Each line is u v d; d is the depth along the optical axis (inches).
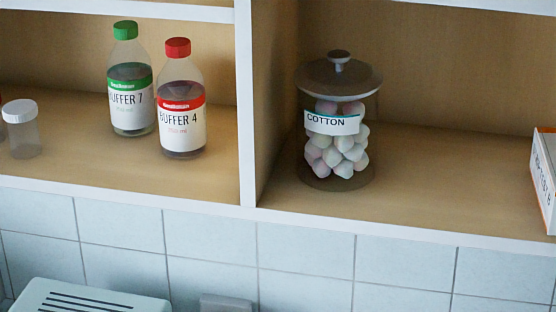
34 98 52.32
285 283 56.89
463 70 47.00
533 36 45.18
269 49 41.67
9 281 62.69
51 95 52.61
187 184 44.20
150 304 54.17
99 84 52.60
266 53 41.18
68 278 61.10
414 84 48.04
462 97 47.75
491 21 45.33
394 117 49.27
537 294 52.99
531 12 34.97
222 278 57.87
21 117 45.12
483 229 40.71
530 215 41.60
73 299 54.54
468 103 47.84
